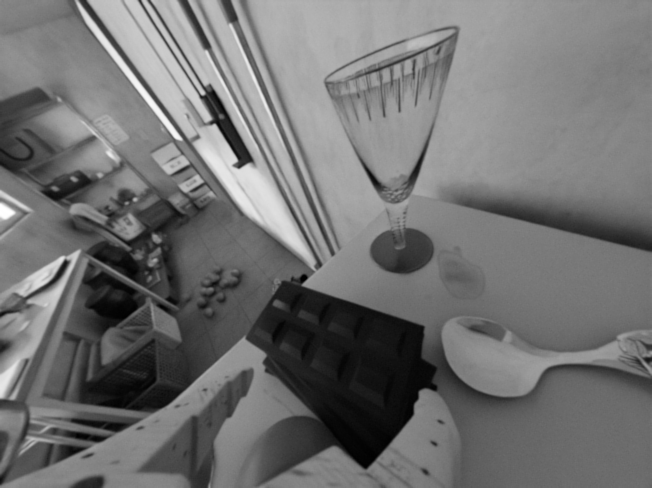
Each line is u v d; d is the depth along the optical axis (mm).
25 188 2203
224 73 579
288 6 329
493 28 191
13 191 2020
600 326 146
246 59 434
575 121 191
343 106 127
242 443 167
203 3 483
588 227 233
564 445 117
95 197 2819
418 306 196
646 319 140
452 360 147
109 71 2461
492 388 135
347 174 503
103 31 1453
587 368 134
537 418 127
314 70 374
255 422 175
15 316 944
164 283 1961
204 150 1767
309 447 111
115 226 2917
